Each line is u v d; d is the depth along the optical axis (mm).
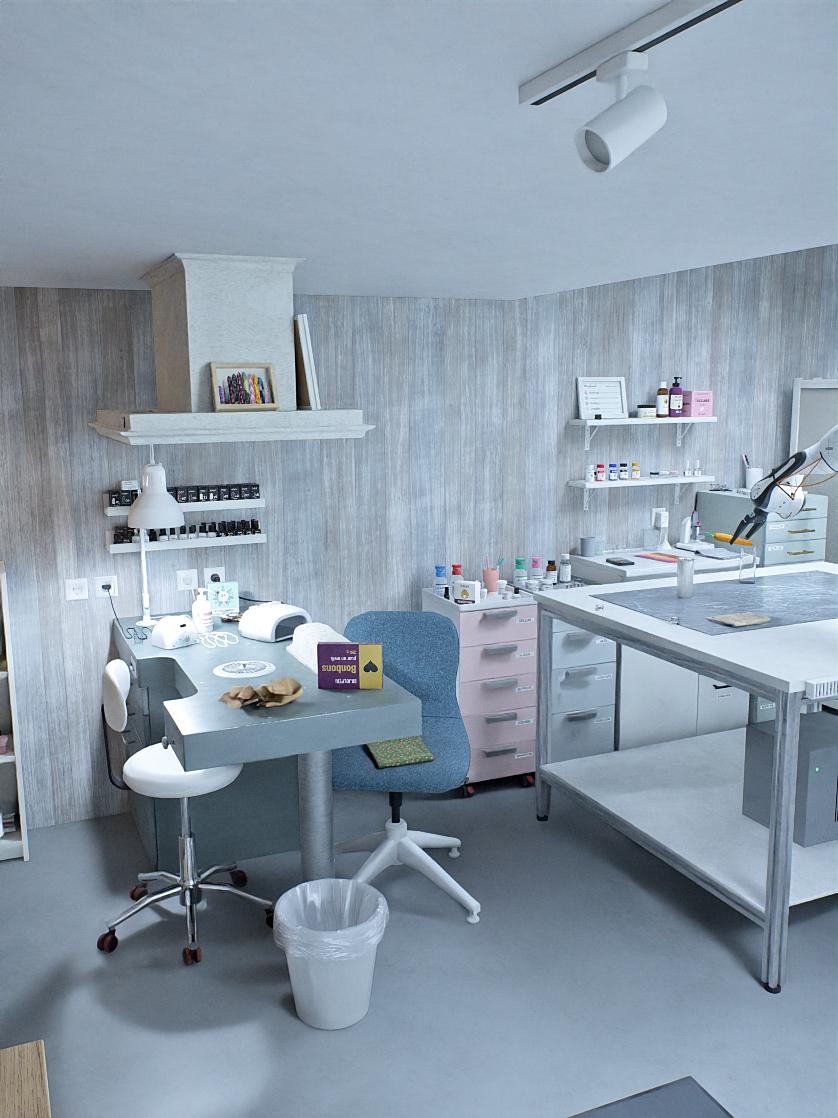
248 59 1144
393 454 4229
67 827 3880
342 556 4208
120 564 3851
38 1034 2630
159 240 2508
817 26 1059
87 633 3842
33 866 3563
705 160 1686
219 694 2885
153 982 2856
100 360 3709
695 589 3765
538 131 1481
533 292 4004
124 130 1448
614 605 3520
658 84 1257
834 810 3154
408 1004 2740
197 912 3236
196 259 2768
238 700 2796
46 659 3797
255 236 2461
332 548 4185
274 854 3634
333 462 4129
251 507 3909
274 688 2754
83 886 3415
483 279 3501
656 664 4383
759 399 4955
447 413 4298
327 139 1514
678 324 4697
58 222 2225
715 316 4774
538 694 3815
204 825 3512
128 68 1171
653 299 4621
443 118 1404
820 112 1396
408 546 4322
